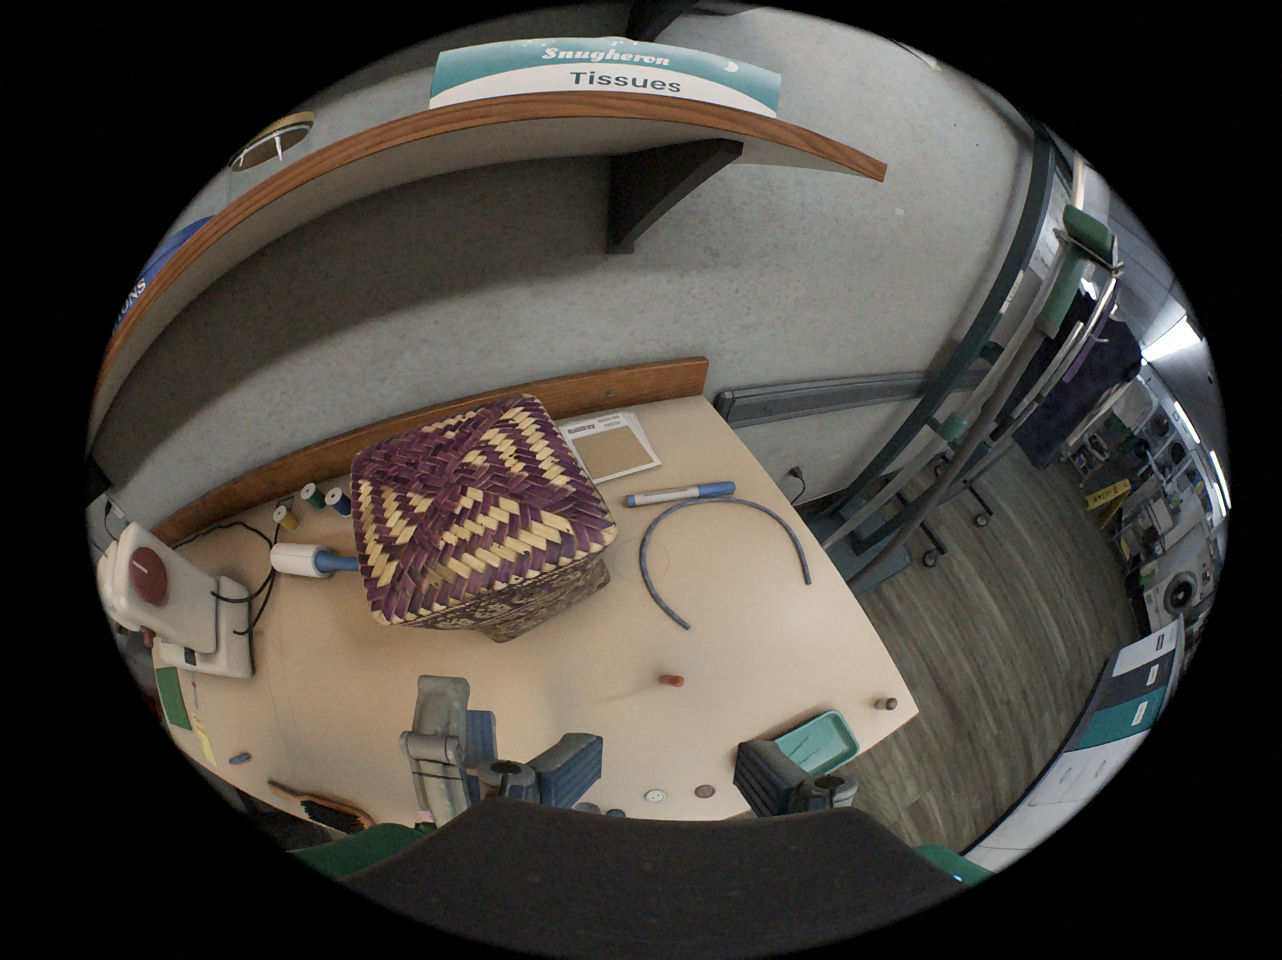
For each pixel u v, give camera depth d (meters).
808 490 1.272
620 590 0.359
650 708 0.278
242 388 0.225
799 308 0.493
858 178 0.268
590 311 0.397
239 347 0.183
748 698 0.287
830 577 0.380
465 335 0.358
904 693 0.277
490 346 0.387
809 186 0.285
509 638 0.301
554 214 0.264
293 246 0.140
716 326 0.484
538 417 0.263
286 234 0.121
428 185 0.174
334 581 0.316
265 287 0.154
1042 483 1.779
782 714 0.274
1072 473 1.968
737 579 0.375
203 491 0.265
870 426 0.985
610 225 0.295
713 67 0.057
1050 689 0.733
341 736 0.185
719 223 0.327
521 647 0.308
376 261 0.222
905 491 1.584
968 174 0.212
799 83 0.109
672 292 0.409
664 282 0.391
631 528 0.410
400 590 0.168
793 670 0.307
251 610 0.246
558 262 0.321
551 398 0.479
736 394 0.618
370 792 0.142
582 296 0.374
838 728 0.253
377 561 0.174
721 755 0.244
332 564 0.300
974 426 0.372
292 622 0.262
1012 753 0.548
